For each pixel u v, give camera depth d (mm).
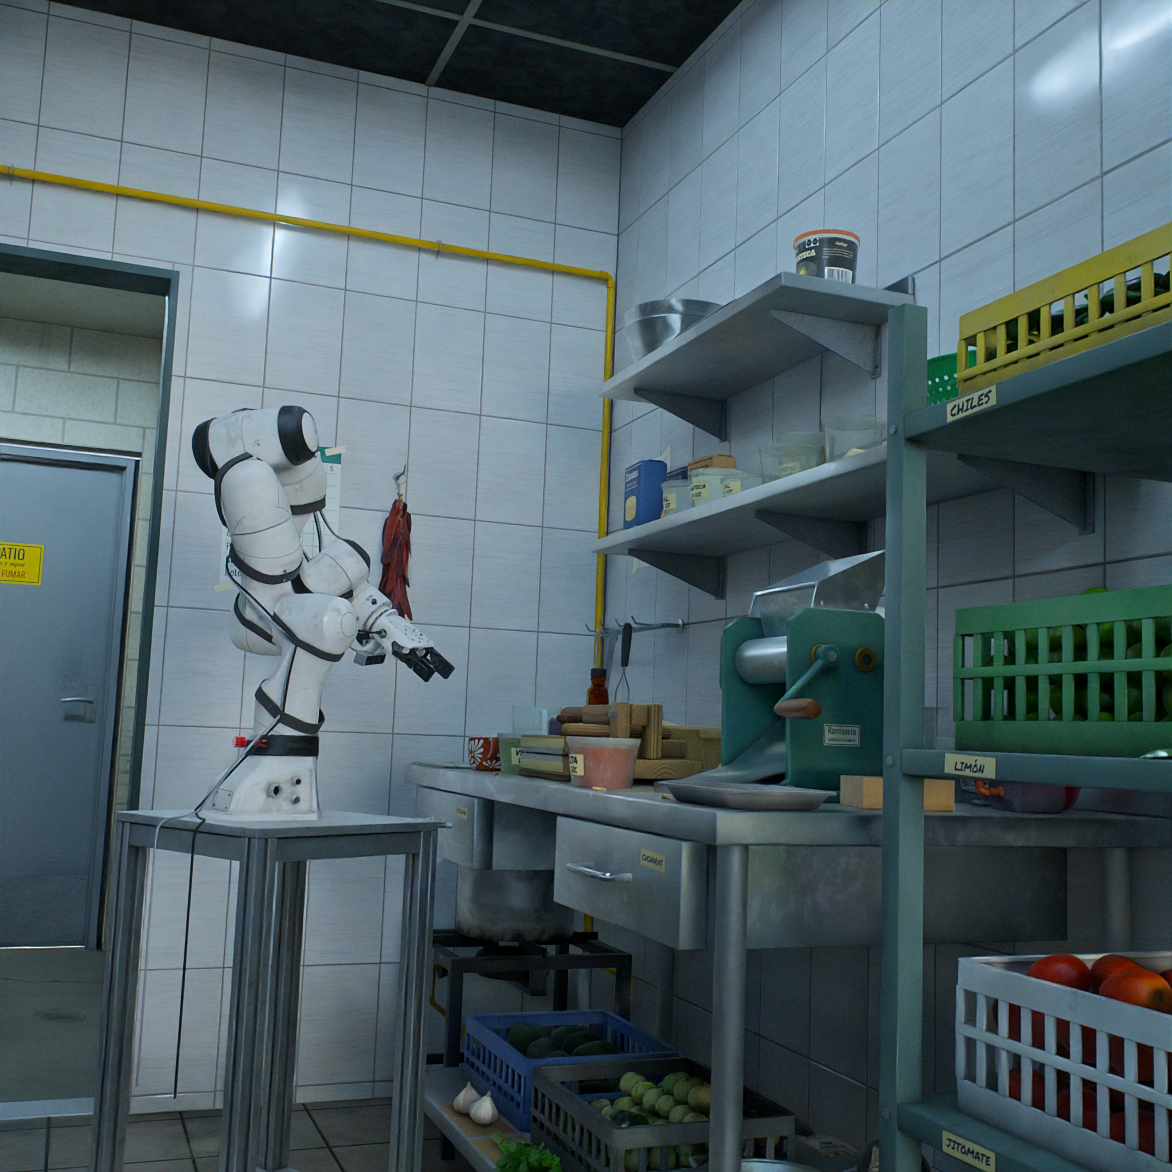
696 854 1598
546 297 3759
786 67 2963
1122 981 1333
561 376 3753
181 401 3354
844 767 1846
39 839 5356
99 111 3347
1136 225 1912
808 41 2876
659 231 3576
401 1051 2219
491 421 3661
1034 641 1469
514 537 3653
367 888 3412
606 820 1806
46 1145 2907
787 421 2831
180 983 3221
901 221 2482
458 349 3645
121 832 2210
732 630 2022
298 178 3523
